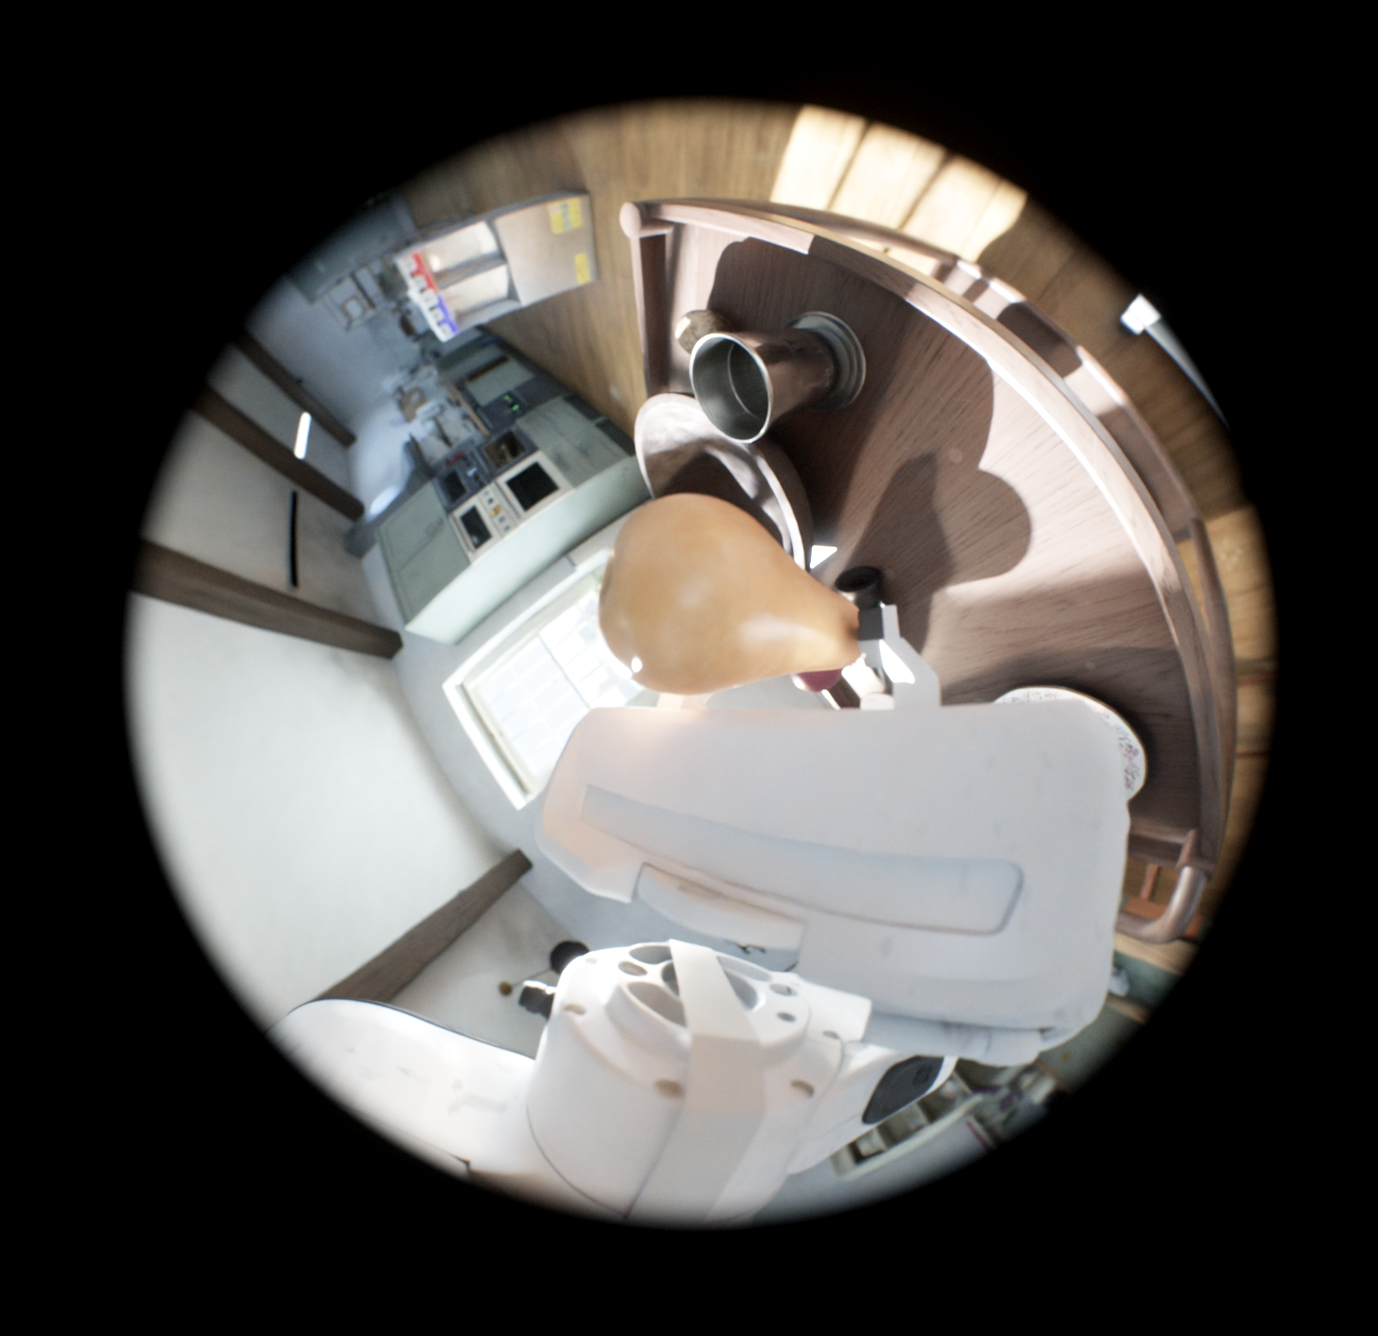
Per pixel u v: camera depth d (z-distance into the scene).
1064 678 0.134
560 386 2.120
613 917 1.941
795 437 0.214
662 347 0.225
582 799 0.119
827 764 0.075
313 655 1.298
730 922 0.054
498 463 2.152
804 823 0.070
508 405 1.997
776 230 0.069
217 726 0.469
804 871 0.064
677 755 0.104
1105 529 0.073
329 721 1.230
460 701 2.275
